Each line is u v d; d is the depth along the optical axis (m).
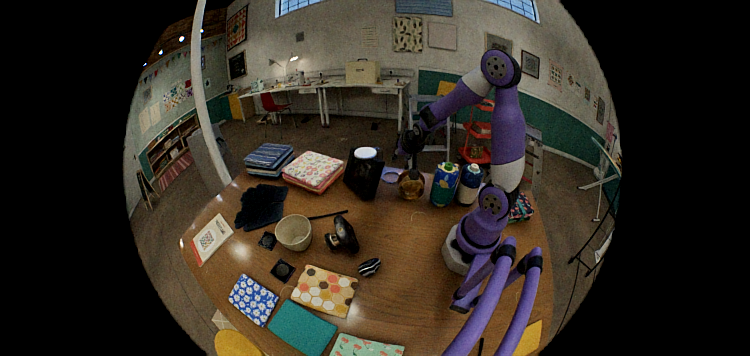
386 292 0.350
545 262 0.302
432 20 2.105
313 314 0.288
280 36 2.924
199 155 1.325
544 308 0.175
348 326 0.277
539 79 1.846
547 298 0.197
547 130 2.219
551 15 0.811
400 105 2.488
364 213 0.558
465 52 2.236
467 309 0.222
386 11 2.226
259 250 0.425
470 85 0.256
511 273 0.151
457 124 2.955
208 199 1.603
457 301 0.242
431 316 0.286
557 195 1.438
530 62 1.770
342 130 2.963
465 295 0.226
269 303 0.288
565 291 0.457
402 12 2.144
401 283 0.368
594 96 1.018
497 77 0.204
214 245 0.395
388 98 3.140
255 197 0.597
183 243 0.355
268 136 2.981
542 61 1.619
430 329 0.258
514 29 1.579
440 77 2.625
